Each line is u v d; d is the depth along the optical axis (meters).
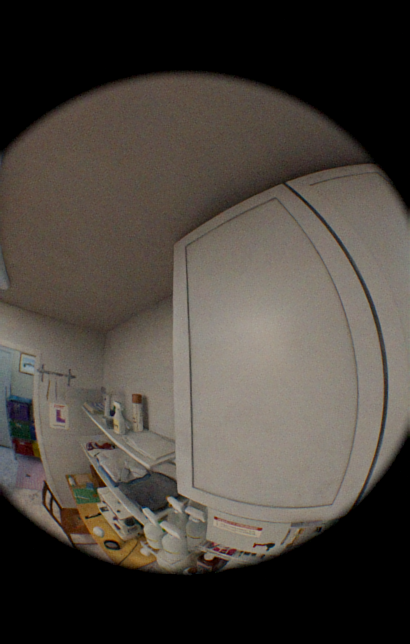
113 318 1.281
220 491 0.172
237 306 0.277
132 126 0.134
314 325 0.173
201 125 0.147
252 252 0.277
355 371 0.110
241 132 0.151
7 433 0.882
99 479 0.715
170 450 0.520
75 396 1.183
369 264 0.101
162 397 0.800
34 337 1.002
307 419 0.141
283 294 0.219
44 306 0.958
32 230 0.336
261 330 0.235
